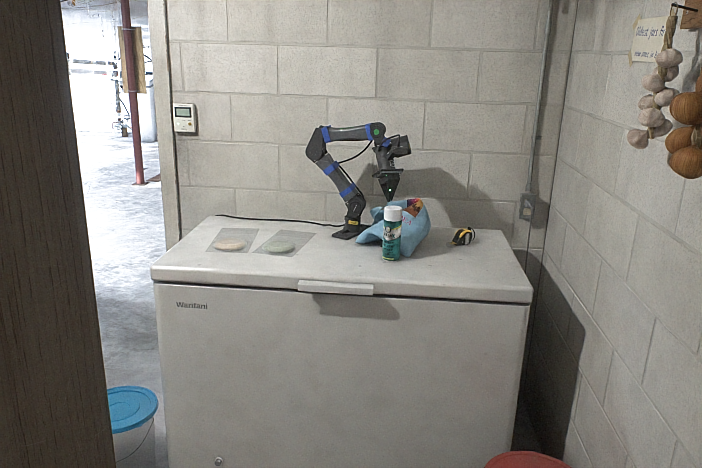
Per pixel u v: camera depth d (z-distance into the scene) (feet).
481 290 5.938
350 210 7.285
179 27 7.670
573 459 6.407
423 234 6.855
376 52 7.542
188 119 7.945
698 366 3.939
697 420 3.916
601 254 5.881
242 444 6.816
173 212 8.412
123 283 12.766
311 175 8.127
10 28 0.730
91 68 32.912
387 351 6.266
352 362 6.346
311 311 6.200
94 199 19.478
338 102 7.782
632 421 4.941
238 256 6.537
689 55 4.306
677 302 4.274
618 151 5.581
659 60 4.098
